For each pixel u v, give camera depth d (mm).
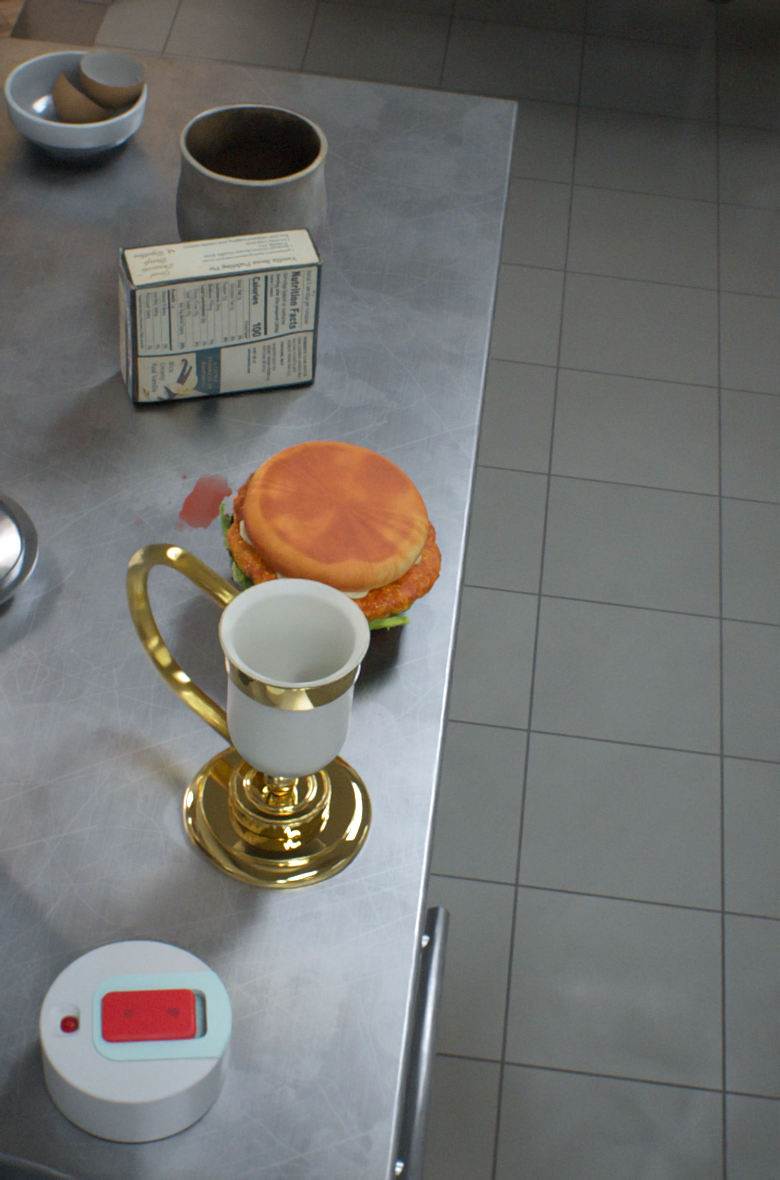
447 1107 1889
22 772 1029
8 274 1303
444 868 2076
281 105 1461
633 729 2225
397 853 1014
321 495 1085
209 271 1178
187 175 1270
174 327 1190
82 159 1396
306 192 1270
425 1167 1845
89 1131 894
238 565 1082
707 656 2309
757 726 2242
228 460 1200
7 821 1008
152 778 1034
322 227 1307
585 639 2312
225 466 1197
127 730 1054
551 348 2666
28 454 1190
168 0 3179
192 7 3170
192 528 1159
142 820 1015
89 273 1311
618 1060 1938
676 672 2288
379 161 1423
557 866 2089
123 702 1066
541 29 3209
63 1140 892
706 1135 1891
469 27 3195
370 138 1441
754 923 2060
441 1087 1903
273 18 3167
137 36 3101
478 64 3124
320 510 1078
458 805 2133
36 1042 924
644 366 2655
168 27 3126
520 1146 1867
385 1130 908
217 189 1255
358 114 1461
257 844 998
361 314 1304
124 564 1135
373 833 1021
